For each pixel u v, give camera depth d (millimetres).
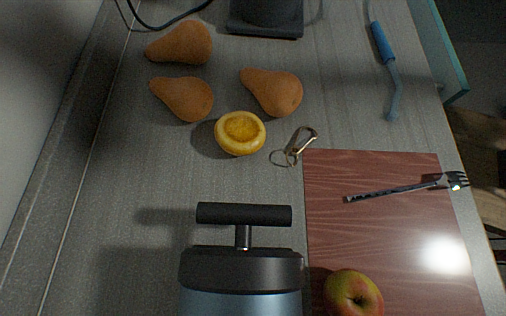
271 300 166
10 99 236
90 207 306
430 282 283
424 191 328
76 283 272
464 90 449
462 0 1914
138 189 317
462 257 295
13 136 241
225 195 318
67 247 287
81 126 315
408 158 347
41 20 268
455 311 272
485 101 1521
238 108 373
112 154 336
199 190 319
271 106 326
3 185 233
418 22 571
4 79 230
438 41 508
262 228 303
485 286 284
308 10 468
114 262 282
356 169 337
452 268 290
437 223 311
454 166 345
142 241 292
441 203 322
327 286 247
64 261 281
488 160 538
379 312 223
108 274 277
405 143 357
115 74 388
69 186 298
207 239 295
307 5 474
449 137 364
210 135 353
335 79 402
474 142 556
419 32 566
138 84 385
